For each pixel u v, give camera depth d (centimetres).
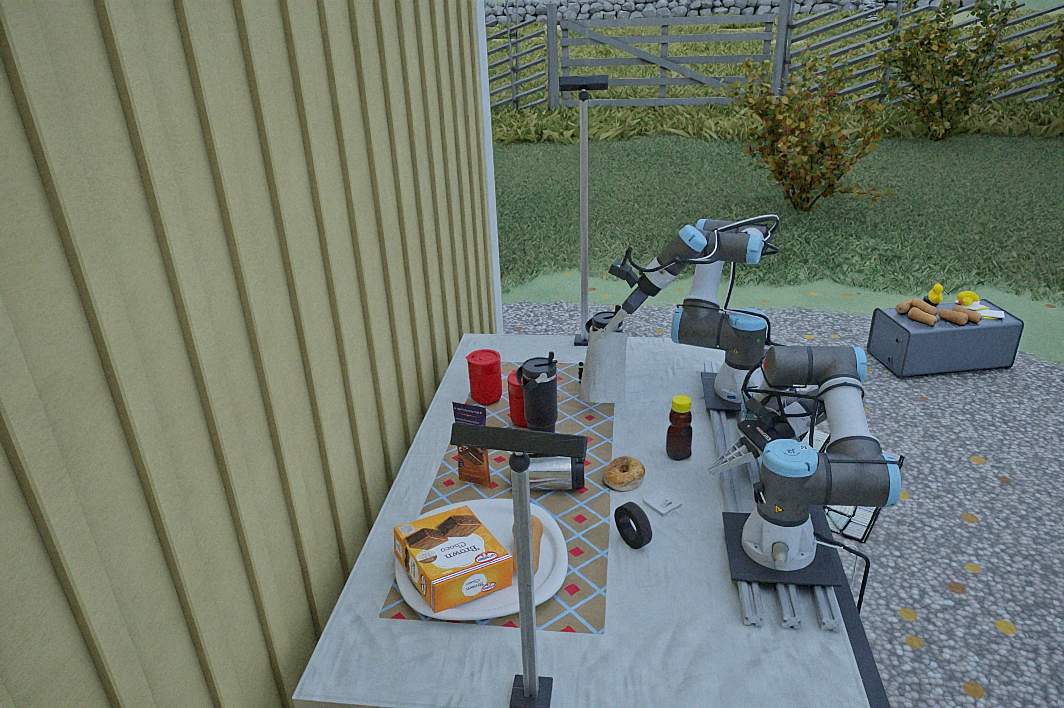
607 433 180.3
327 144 147.2
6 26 71.8
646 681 117.6
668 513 153.1
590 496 159.1
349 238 159.6
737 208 617.2
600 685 117.3
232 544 117.7
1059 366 371.4
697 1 2724.7
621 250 539.3
